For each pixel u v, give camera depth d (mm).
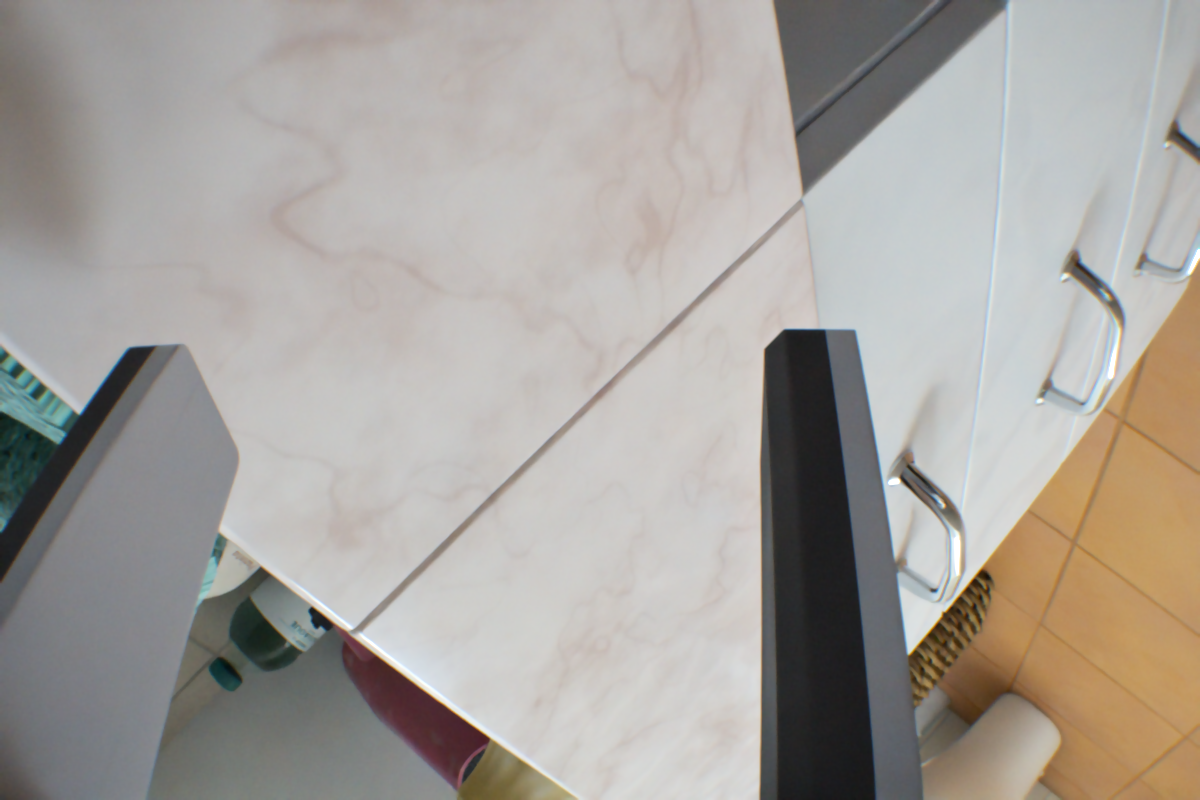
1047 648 1943
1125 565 1464
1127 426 1216
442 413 170
